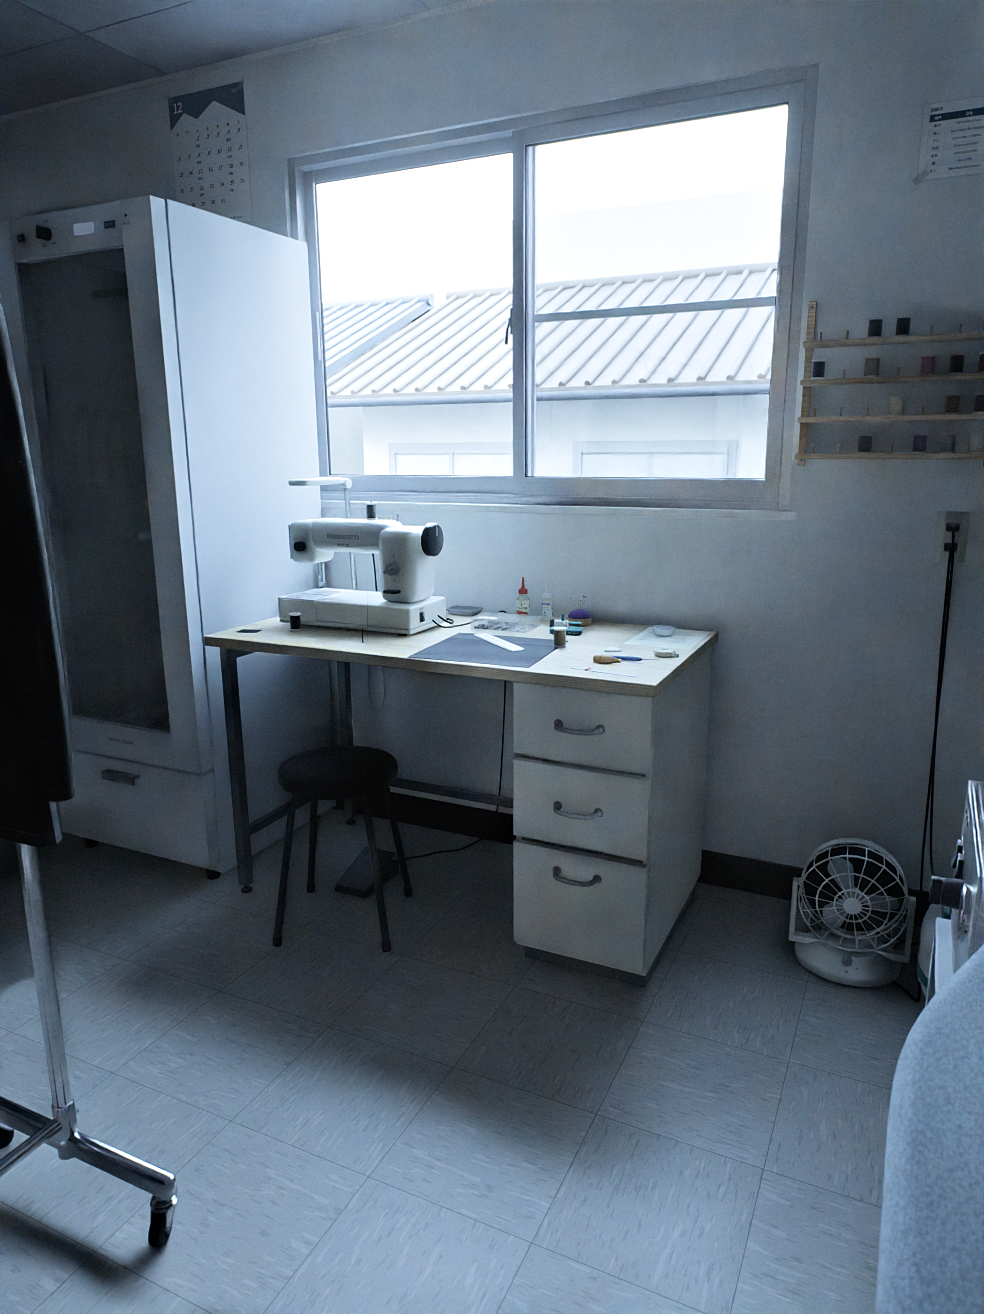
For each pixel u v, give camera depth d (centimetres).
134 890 257.8
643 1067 182.8
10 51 263.1
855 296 211.5
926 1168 37.4
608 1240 143.0
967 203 198.1
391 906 247.8
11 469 102.3
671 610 247.3
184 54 265.9
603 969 213.5
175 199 290.1
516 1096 174.9
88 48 261.5
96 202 304.5
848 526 222.9
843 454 213.7
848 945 216.1
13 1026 197.2
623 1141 163.3
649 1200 150.5
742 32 210.0
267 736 274.3
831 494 223.0
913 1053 44.9
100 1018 199.8
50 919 242.1
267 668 271.3
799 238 215.5
